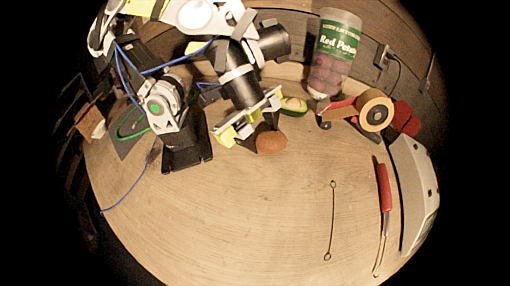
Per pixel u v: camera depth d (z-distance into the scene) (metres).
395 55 0.178
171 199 0.174
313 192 0.186
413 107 0.264
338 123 0.309
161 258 0.091
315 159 0.232
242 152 0.248
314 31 0.310
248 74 0.147
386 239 0.072
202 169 0.221
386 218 0.098
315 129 0.291
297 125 0.300
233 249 0.127
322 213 0.158
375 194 0.156
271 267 0.105
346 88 0.437
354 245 0.100
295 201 0.179
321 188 0.189
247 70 0.145
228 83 0.150
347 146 0.251
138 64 0.097
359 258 0.075
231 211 0.170
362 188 0.174
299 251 0.120
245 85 0.152
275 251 0.124
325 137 0.272
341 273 0.067
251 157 0.240
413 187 0.081
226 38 0.112
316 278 0.076
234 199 0.184
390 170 0.184
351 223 0.133
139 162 0.221
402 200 0.113
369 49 0.252
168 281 0.058
